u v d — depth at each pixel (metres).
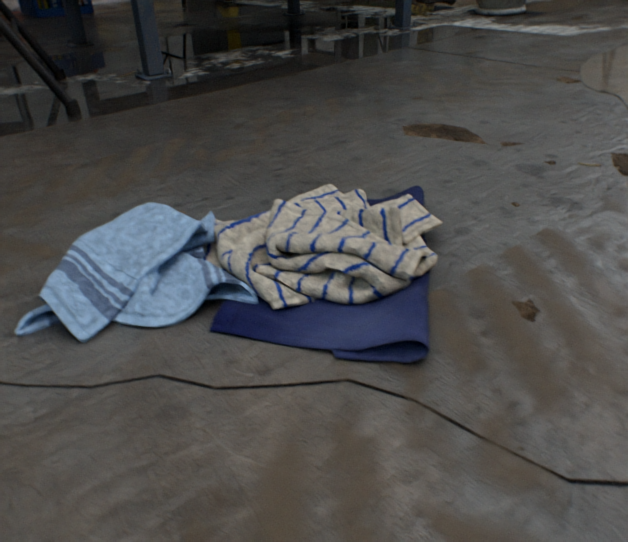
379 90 1.284
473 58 1.542
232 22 2.527
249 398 0.430
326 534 0.330
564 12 2.204
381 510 0.342
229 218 0.719
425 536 0.326
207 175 0.859
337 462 0.374
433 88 1.272
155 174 0.872
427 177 0.809
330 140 0.983
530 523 0.331
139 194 0.803
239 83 1.420
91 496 0.361
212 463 0.378
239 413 0.417
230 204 0.758
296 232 0.557
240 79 1.462
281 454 0.382
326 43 1.902
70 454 0.392
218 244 0.601
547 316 0.505
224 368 0.462
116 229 0.605
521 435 0.388
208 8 3.126
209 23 2.530
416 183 0.791
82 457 0.389
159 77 1.506
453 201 0.731
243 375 0.453
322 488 0.357
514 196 0.735
